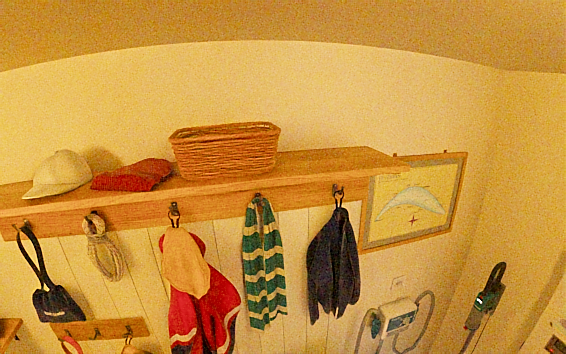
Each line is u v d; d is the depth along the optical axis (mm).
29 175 727
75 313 843
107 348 1042
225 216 961
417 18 483
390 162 828
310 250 1108
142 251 934
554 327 866
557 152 945
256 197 943
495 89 1156
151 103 787
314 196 1034
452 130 1159
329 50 884
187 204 906
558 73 871
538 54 609
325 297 1151
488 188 1369
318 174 727
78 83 692
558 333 843
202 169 678
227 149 673
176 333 1002
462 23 467
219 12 466
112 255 856
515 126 1149
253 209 972
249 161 704
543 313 930
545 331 909
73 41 488
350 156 895
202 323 968
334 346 1457
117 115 766
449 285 1612
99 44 577
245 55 818
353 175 759
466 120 1164
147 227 892
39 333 927
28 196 519
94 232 814
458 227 1416
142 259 945
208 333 993
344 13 494
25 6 243
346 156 895
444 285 1590
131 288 973
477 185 1346
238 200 954
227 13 478
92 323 956
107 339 1005
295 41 844
